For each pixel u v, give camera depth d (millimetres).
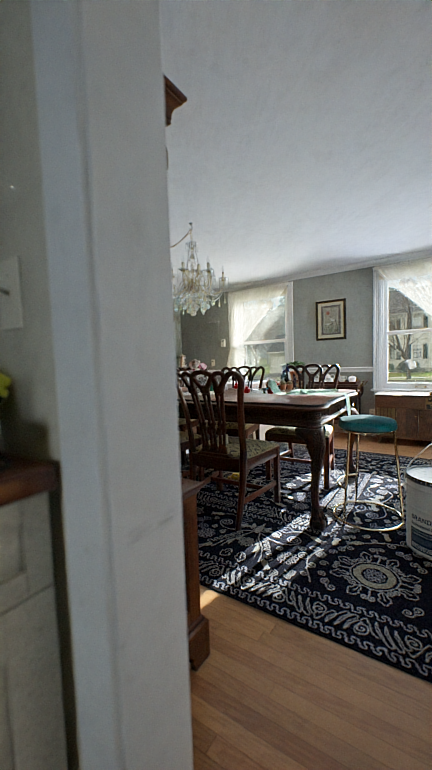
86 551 465
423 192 2570
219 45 1323
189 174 2217
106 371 438
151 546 511
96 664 473
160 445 525
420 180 2393
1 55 513
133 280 475
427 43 1344
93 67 417
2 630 446
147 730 508
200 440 2800
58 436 507
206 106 1635
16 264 527
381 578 1576
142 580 496
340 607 1402
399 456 3493
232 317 5584
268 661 1167
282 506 2391
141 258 488
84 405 442
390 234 3428
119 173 453
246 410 2286
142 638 497
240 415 2045
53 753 507
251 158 2065
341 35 1299
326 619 1339
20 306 530
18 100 497
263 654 1195
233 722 973
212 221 2965
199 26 1245
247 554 1810
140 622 493
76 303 434
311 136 1881
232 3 1170
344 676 1102
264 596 1483
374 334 4399
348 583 1549
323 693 1048
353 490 2636
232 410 2352
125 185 462
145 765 505
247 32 1274
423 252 4021
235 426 3113
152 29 501
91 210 424
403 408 3867
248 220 2970
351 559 1733
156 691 523
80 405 447
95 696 481
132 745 483
